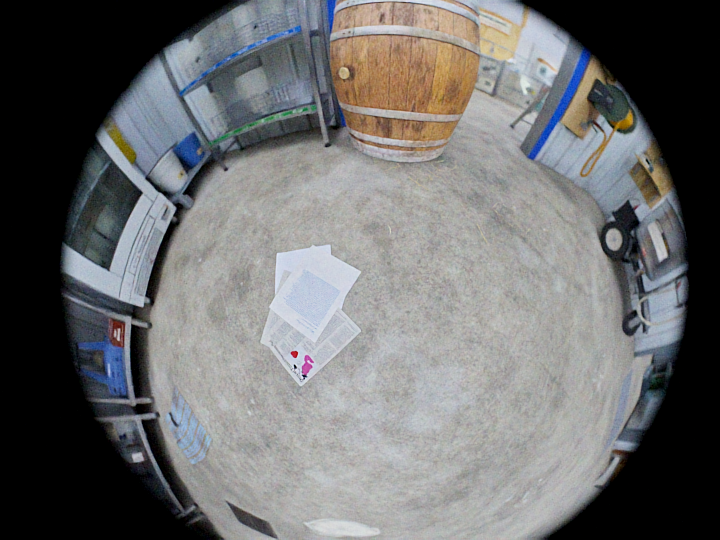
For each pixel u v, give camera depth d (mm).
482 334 522
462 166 805
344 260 613
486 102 1588
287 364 495
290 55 383
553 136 647
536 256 621
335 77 425
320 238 644
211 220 712
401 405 455
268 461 351
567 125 455
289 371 487
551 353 473
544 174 885
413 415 442
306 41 234
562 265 607
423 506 274
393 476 353
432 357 505
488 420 413
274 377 479
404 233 648
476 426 410
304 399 459
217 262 621
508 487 245
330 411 448
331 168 785
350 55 288
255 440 382
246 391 452
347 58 304
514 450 339
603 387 322
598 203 893
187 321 526
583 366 419
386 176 756
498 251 626
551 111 452
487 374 475
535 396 419
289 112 607
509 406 422
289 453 378
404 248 627
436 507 264
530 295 561
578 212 771
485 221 675
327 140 822
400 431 423
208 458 284
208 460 278
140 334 461
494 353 497
